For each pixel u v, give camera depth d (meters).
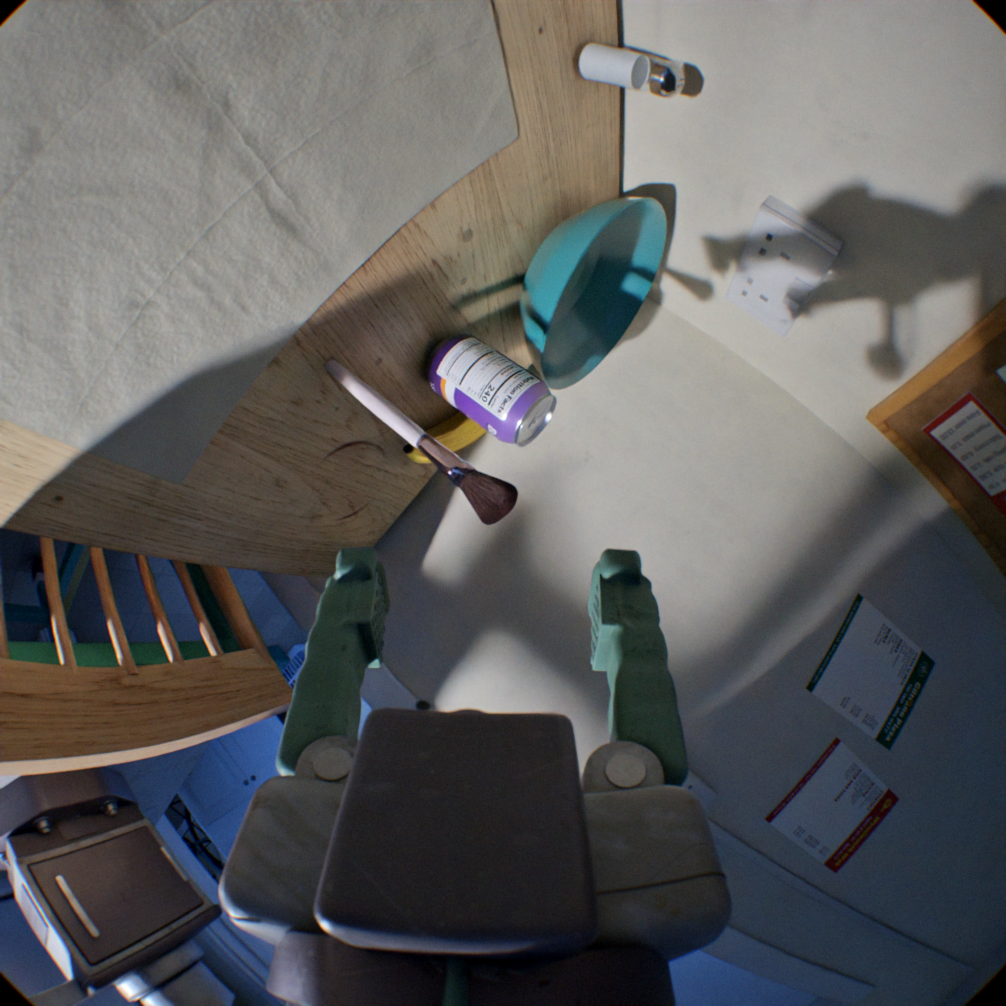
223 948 0.438
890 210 0.199
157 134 0.096
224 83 0.100
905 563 0.424
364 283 0.262
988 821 0.249
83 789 0.224
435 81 0.174
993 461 0.252
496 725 0.056
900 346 0.296
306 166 0.167
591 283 0.490
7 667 0.131
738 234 0.362
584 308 0.506
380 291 0.279
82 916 0.117
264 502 0.322
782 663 0.440
